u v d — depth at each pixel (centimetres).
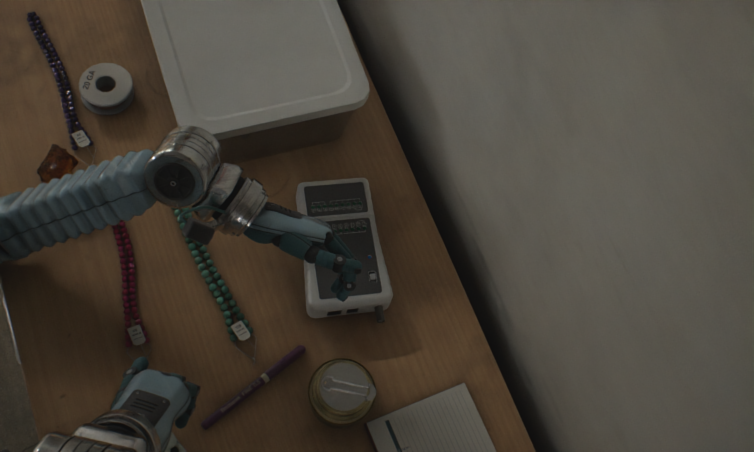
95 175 103.7
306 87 118.0
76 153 120.6
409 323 118.3
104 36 129.1
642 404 93.9
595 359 100.6
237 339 113.5
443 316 119.6
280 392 111.6
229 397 110.2
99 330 111.0
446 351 117.5
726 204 73.8
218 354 112.3
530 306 112.2
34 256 113.6
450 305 120.4
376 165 127.7
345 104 117.7
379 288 116.2
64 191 103.5
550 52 92.5
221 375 111.2
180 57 116.7
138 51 129.0
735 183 72.1
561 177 97.0
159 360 110.7
